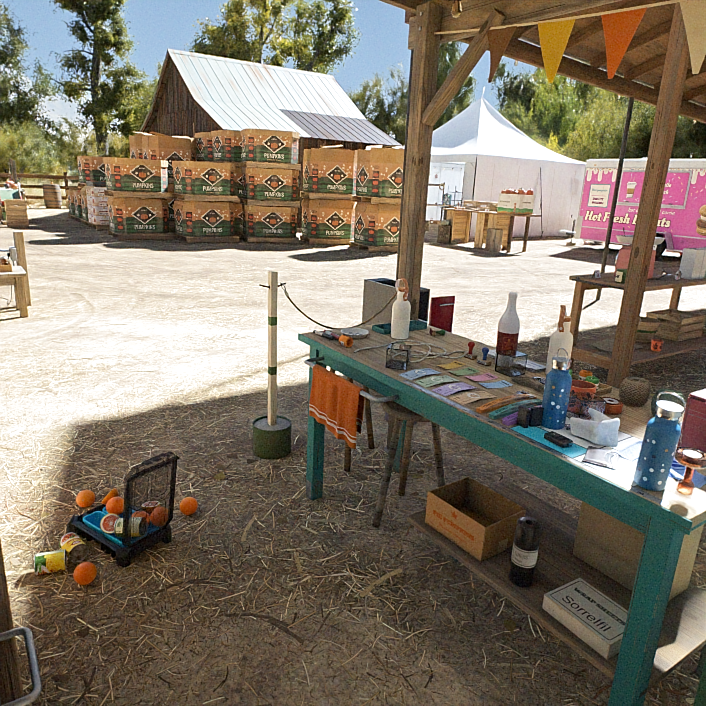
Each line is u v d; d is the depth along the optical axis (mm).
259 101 18273
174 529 2448
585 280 4440
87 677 1715
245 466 3010
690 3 1742
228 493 2746
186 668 1762
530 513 2191
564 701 1709
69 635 1866
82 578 2060
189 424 3484
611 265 12238
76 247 11132
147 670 1749
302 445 3278
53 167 35018
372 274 9522
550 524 2124
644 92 7492
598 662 1512
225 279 8434
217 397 3929
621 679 1436
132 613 1972
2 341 4956
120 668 1751
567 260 12765
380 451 3249
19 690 608
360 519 2584
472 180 16820
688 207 12897
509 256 13010
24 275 5656
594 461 1440
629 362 4061
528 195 13541
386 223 12469
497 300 7805
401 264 2962
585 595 1684
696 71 1764
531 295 8300
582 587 1717
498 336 2184
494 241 13806
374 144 18389
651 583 1337
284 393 4060
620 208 14209
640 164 13661
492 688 1742
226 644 1860
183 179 12373
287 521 2543
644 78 7592
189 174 12319
